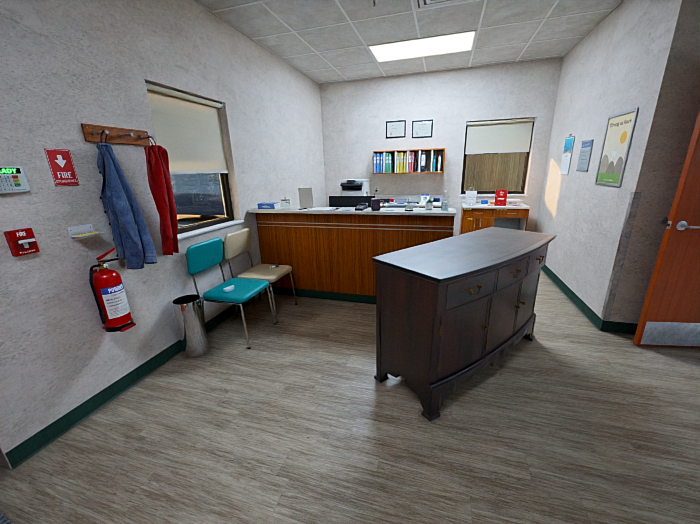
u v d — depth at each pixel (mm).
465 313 1739
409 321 1753
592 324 2779
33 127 1553
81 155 1765
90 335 1869
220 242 2789
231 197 3165
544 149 4329
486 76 4275
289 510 1325
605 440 1617
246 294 2499
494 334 1999
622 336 2575
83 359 1839
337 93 4916
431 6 2639
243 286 2661
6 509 1360
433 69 4356
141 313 2184
